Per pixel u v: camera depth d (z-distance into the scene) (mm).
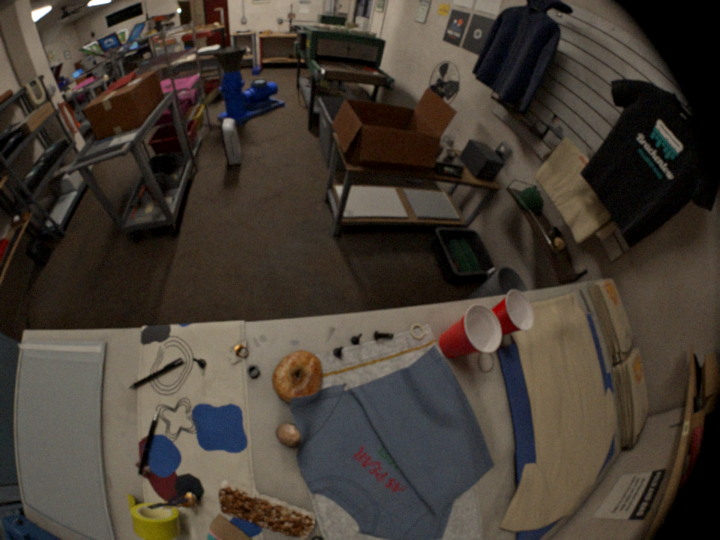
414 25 1545
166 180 1577
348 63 1806
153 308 1387
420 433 381
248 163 2064
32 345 370
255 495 315
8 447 518
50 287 1375
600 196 498
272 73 3568
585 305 553
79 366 375
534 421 373
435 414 388
